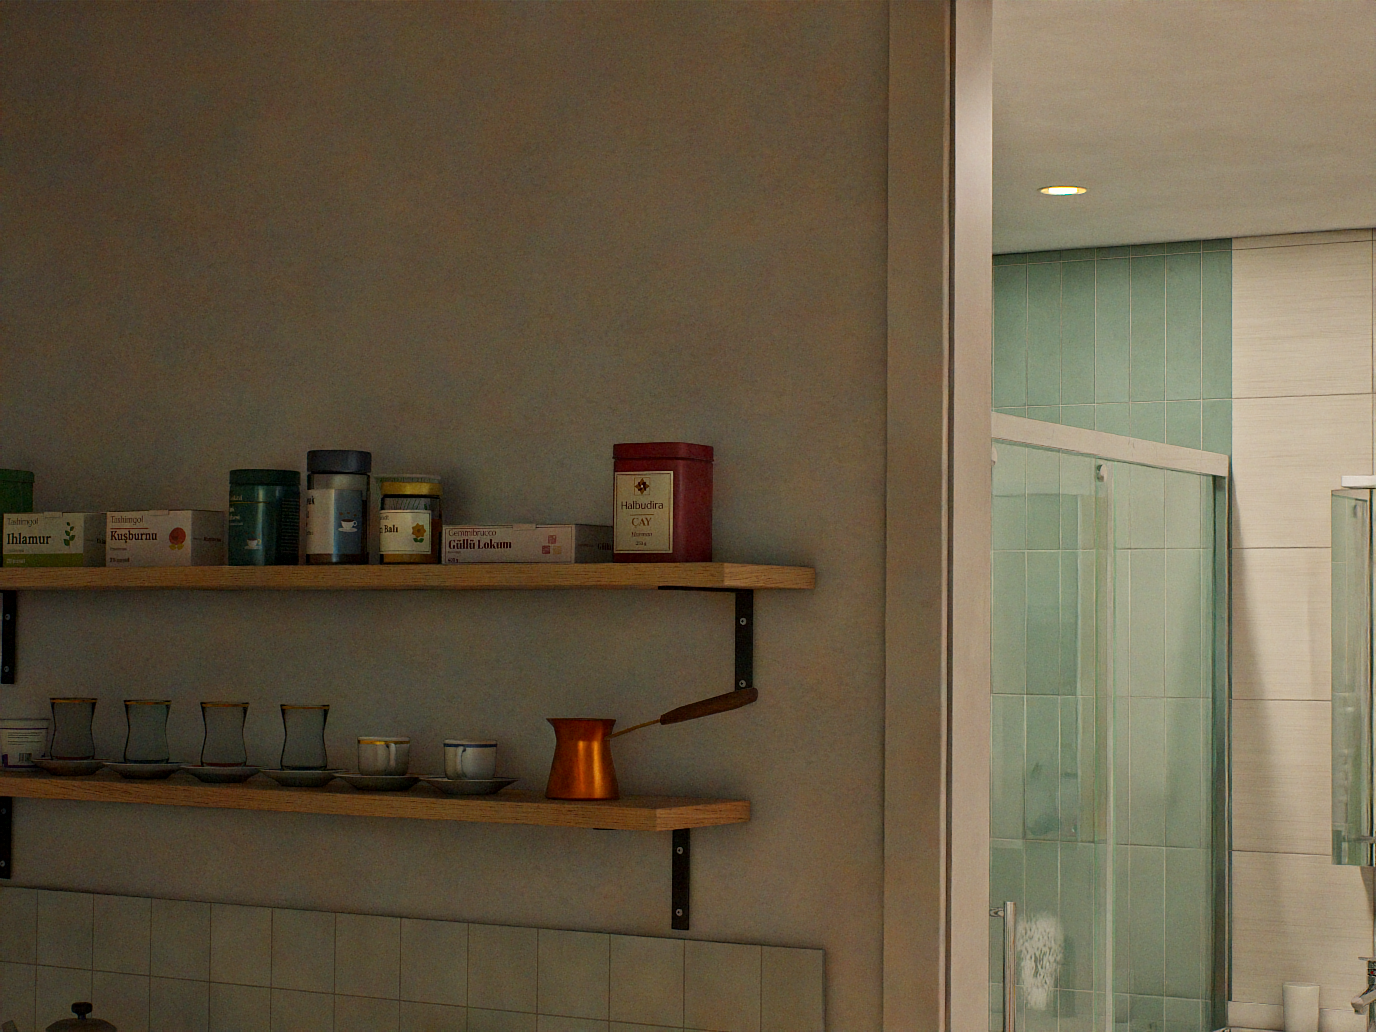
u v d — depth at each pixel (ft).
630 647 10.226
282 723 11.083
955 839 9.520
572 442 10.407
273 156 11.250
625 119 10.350
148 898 11.364
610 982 10.156
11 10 12.082
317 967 10.881
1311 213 16.828
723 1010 9.897
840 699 9.752
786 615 9.884
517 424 10.545
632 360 10.282
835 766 9.750
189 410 11.424
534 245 10.543
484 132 10.693
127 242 11.653
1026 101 13.440
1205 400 17.925
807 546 9.852
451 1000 10.531
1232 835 17.685
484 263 10.663
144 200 11.613
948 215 9.602
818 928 9.754
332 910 10.904
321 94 11.133
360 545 10.375
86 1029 10.862
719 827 9.988
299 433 11.108
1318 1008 17.115
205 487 11.358
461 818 9.780
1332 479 17.451
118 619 11.577
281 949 10.981
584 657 10.332
